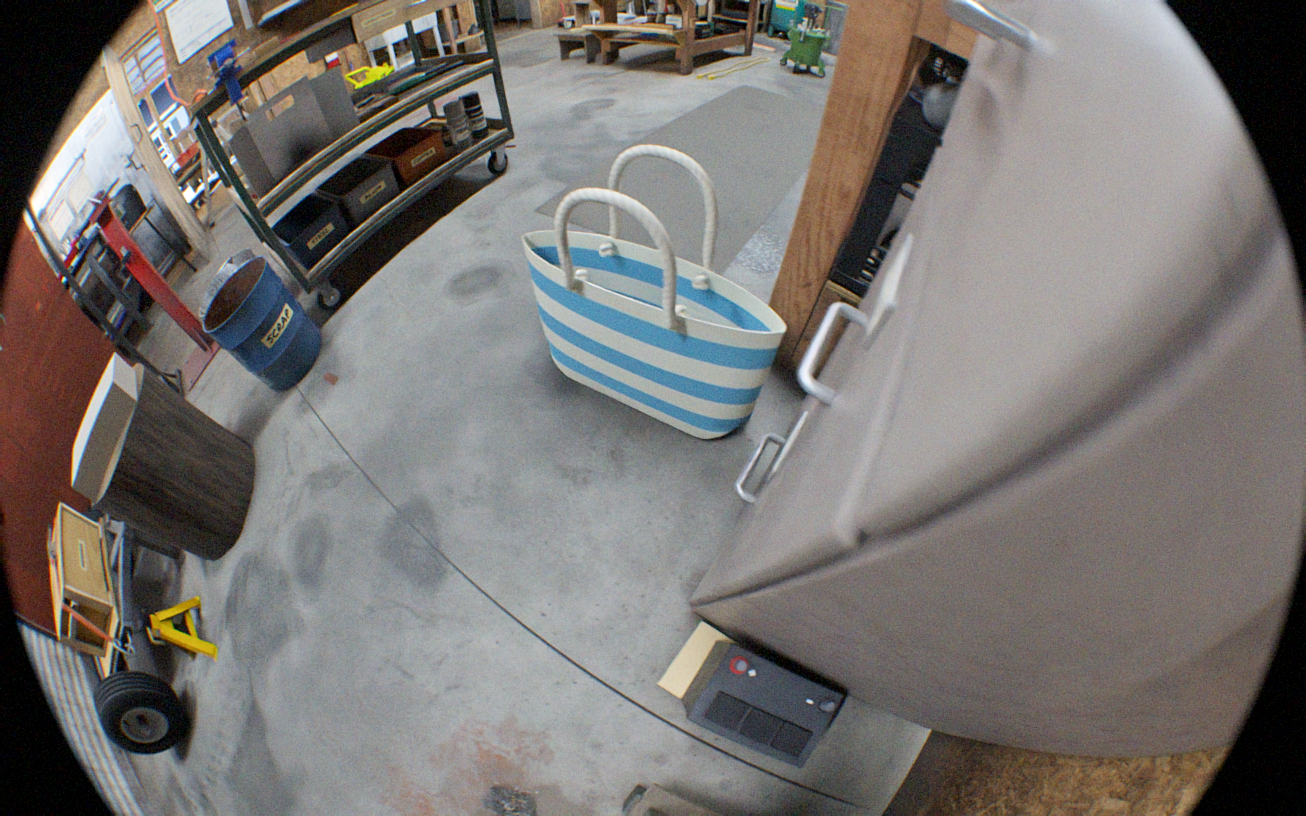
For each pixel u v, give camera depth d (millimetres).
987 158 109
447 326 1003
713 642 657
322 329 1025
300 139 673
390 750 538
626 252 672
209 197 1468
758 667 502
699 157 1396
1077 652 76
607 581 725
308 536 735
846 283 644
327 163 739
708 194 505
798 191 1304
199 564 656
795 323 809
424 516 773
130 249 466
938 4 203
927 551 95
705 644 656
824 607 198
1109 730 94
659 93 1790
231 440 737
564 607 702
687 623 690
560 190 1287
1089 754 160
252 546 707
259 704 518
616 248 673
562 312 717
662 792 497
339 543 734
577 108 1689
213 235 1576
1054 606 71
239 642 583
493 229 1192
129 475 352
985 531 73
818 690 481
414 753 543
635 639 677
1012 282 67
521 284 1065
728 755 575
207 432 633
